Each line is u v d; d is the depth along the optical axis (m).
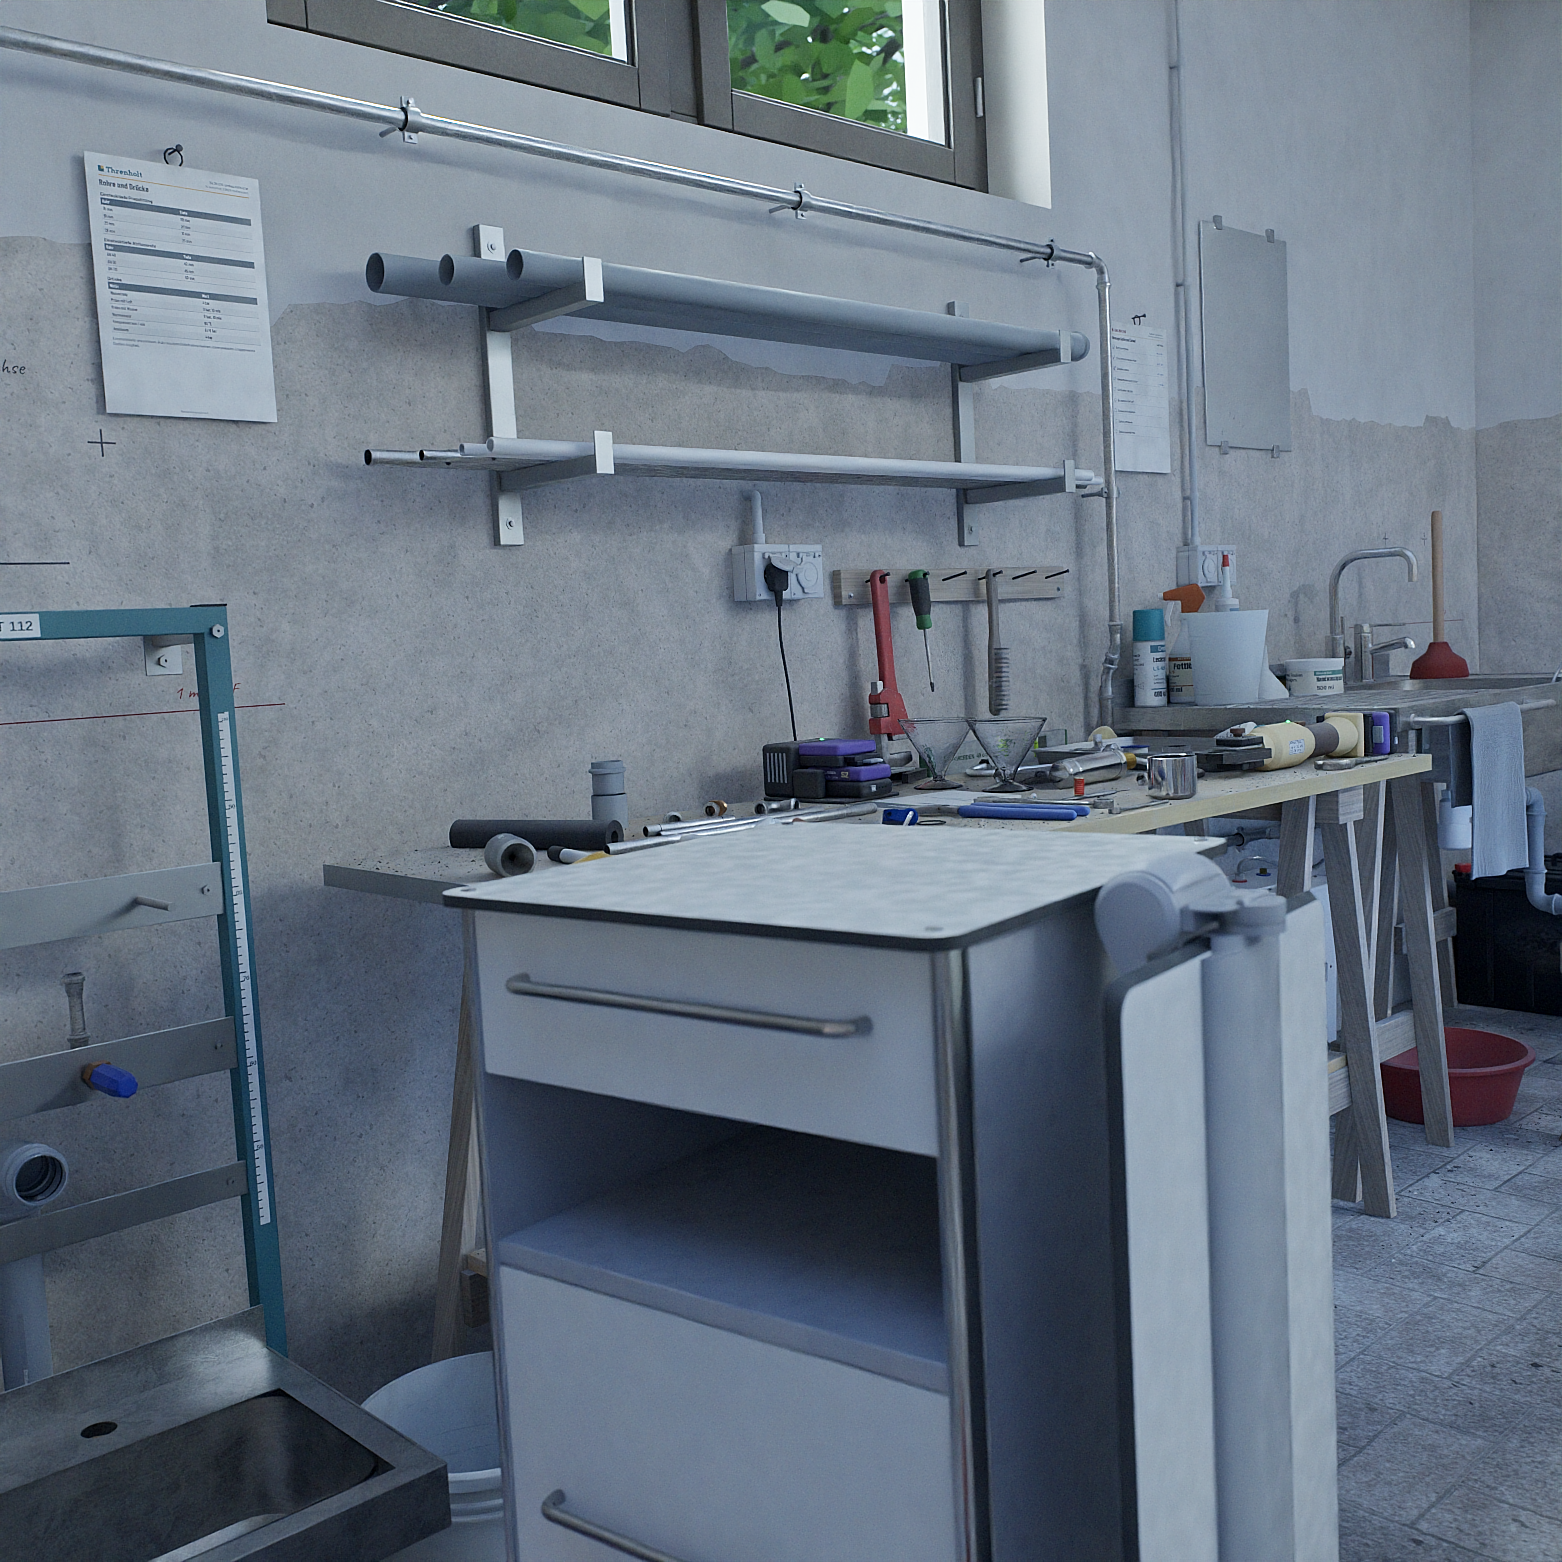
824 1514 1.037
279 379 2.001
